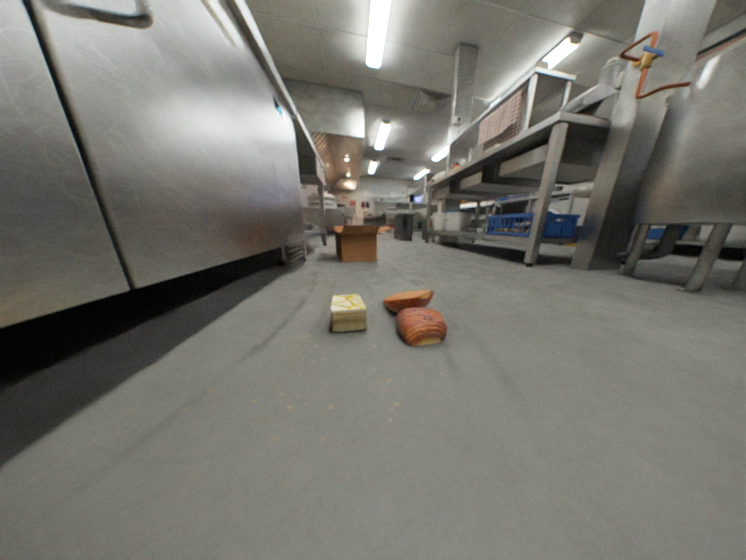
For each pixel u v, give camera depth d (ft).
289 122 2.809
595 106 3.631
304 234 3.605
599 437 0.649
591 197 3.294
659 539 0.436
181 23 1.020
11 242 0.496
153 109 0.862
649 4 2.598
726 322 1.515
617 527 0.452
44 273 0.547
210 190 1.192
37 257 0.536
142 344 1.082
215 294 1.859
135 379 0.842
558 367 0.975
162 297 1.756
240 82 1.552
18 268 0.505
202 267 1.112
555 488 0.518
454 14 6.117
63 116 0.592
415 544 0.421
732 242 5.108
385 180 26.986
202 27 1.165
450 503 0.485
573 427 0.680
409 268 3.222
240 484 0.512
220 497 0.487
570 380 0.893
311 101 9.407
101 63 0.686
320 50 7.487
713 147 2.014
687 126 2.171
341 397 0.777
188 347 1.065
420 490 0.508
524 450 0.605
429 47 7.258
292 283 2.259
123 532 0.428
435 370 0.936
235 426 0.657
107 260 0.687
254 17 6.342
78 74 0.627
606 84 3.578
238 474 0.532
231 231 1.383
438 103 10.497
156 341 1.112
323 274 2.703
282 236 2.358
